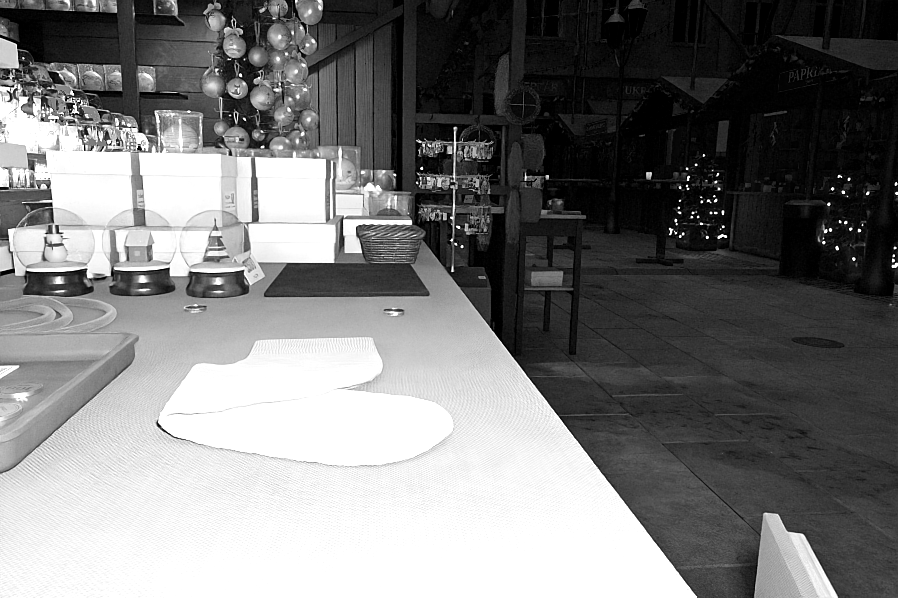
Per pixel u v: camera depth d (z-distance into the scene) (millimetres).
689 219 10982
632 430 2824
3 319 614
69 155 923
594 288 6638
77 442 336
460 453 332
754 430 2852
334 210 1271
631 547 249
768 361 3985
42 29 3527
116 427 357
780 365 3901
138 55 3599
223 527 257
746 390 3408
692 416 3010
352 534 254
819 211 7259
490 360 505
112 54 3584
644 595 220
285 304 713
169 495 282
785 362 3970
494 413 390
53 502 274
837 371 3796
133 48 2725
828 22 7813
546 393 3298
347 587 221
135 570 228
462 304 732
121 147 1976
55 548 241
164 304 700
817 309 5720
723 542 1950
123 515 265
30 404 378
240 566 232
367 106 3820
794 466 2492
